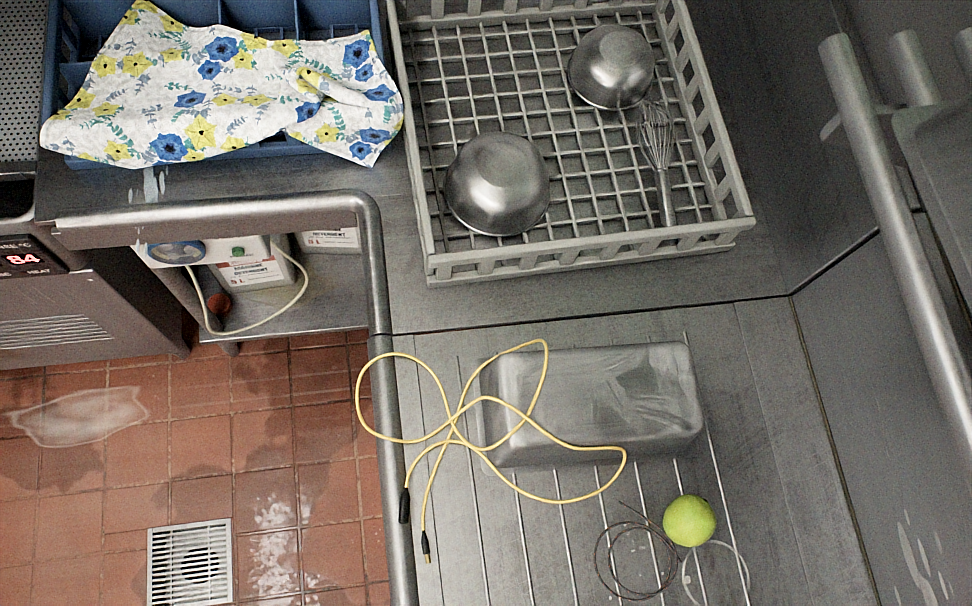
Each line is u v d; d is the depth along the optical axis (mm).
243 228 1123
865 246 943
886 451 943
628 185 1176
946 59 823
